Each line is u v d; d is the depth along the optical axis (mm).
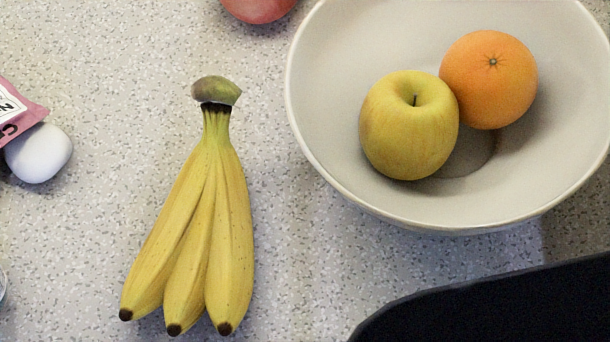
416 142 965
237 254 965
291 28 1112
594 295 654
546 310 650
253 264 976
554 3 1029
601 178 1033
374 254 1003
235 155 993
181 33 1111
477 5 1061
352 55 1048
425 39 1065
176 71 1092
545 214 1018
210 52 1101
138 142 1057
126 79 1089
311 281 992
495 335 644
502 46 988
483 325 647
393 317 650
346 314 978
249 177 1039
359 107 1040
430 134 964
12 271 1001
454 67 993
